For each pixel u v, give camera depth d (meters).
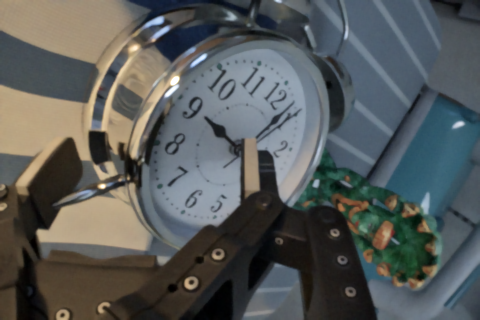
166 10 0.134
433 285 0.298
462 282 0.281
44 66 0.130
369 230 0.192
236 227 0.088
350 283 0.073
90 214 0.176
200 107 0.128
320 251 0.081
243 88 0.136
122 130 0.115
